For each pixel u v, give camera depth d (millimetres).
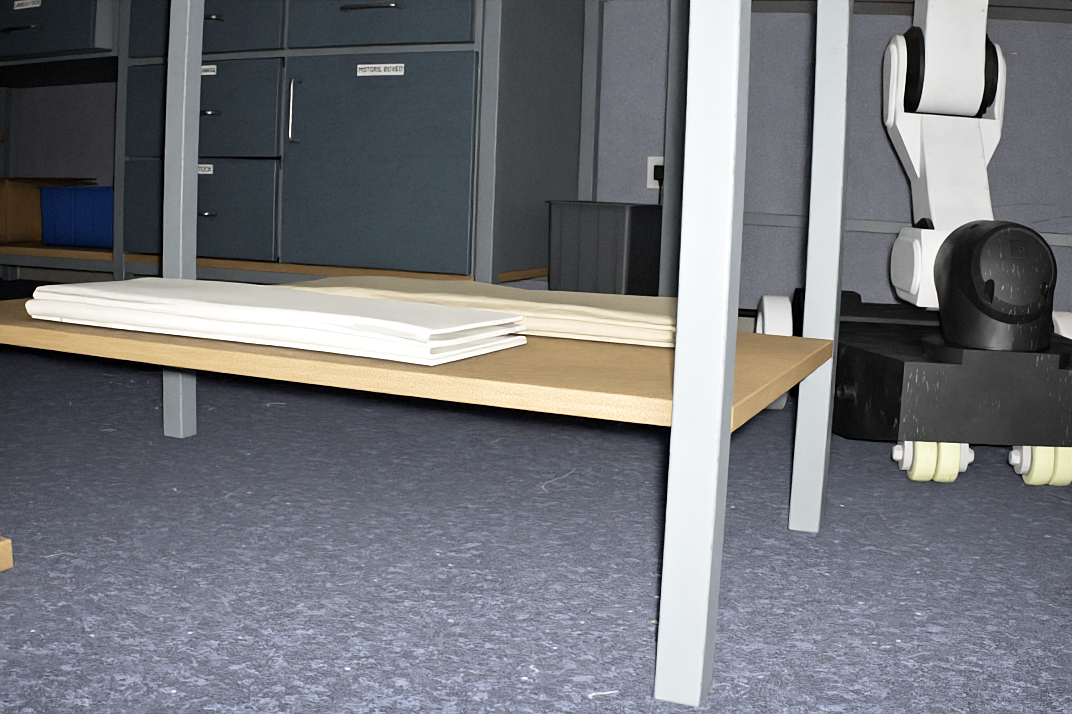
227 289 1192
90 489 1342
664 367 1017
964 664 916
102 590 1011
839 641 971
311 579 1084
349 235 2644
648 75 3049
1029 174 2698
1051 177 2677
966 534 1298
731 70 779
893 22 2786
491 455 1629
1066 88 2637
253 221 2745
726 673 902
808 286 1270
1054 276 1459
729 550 1228
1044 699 840
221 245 2790
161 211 2855
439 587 1082
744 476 1558
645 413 867
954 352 1485
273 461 1536
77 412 1778
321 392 2054
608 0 3012
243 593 1034
